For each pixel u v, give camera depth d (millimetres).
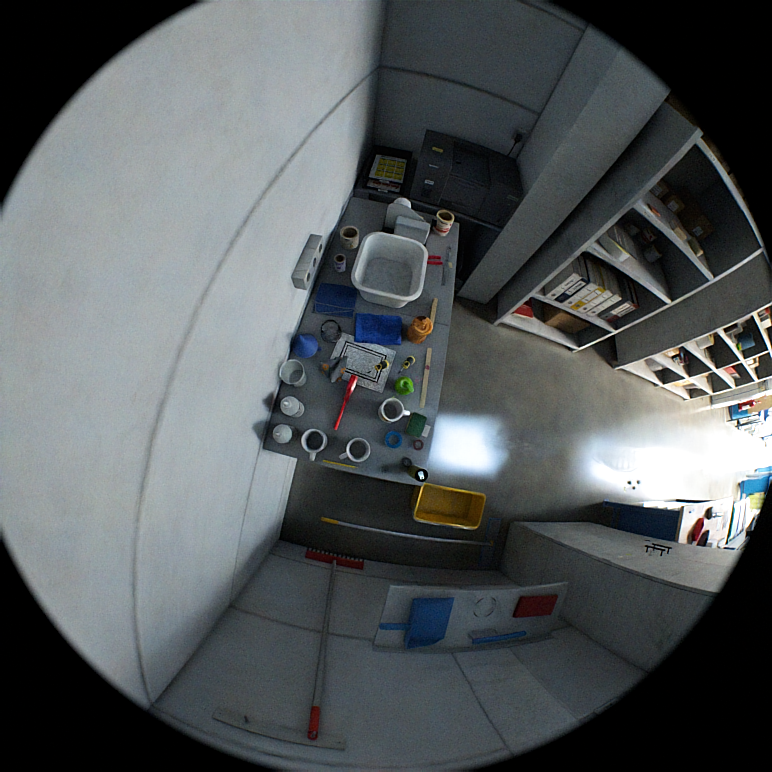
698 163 537
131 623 242
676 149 394
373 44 680
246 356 702
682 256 994
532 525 1627
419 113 1162
